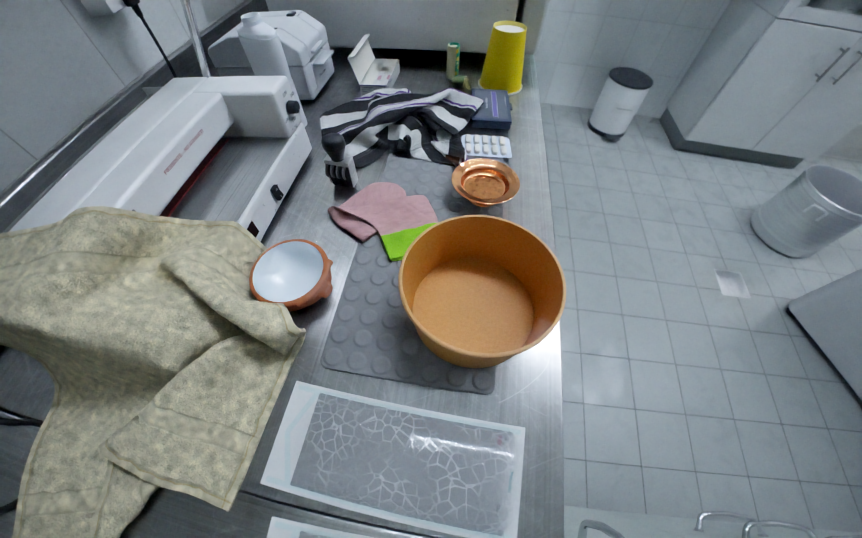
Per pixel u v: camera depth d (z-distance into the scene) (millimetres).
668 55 1726
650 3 1529
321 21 631
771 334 1214
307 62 535
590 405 1104
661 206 1618
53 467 258
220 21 623
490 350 314
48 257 228
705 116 1615
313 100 597
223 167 400
